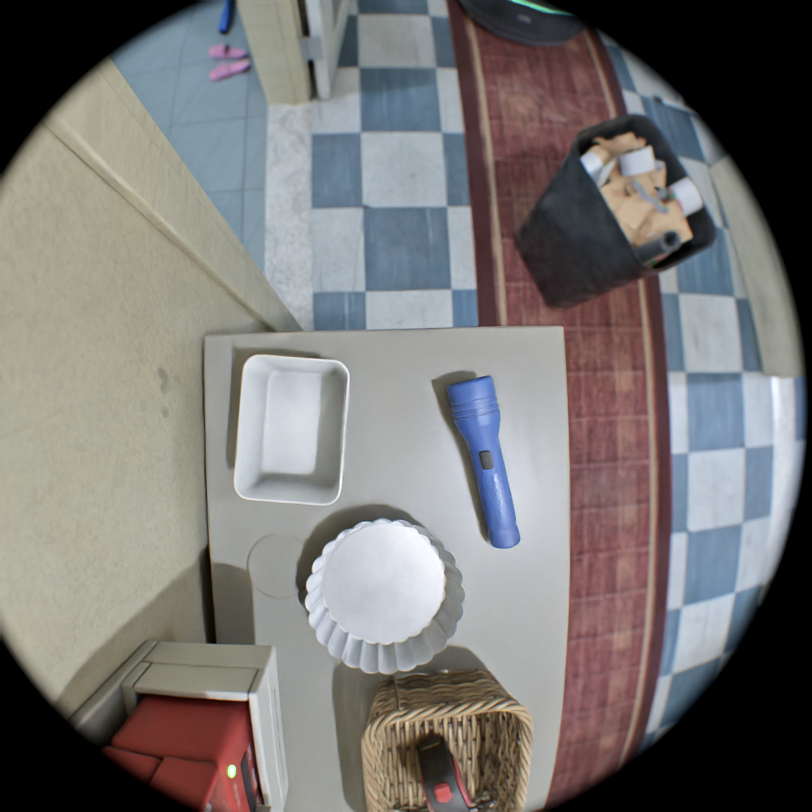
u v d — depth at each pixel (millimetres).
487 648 379
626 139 856
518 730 317
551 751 377
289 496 323
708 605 1287
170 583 324
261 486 349
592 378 1296
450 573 368
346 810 371
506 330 388
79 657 200
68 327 213
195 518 386
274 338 383
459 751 369
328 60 1151
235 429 380
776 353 1219
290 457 377
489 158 1308
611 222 818
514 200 1308
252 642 375
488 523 362
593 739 1264
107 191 244
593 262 954
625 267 856
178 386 360
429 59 1320
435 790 307
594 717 1266
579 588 1278
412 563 377
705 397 1306
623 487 1289
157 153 287
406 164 1307
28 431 181
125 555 262
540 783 376
